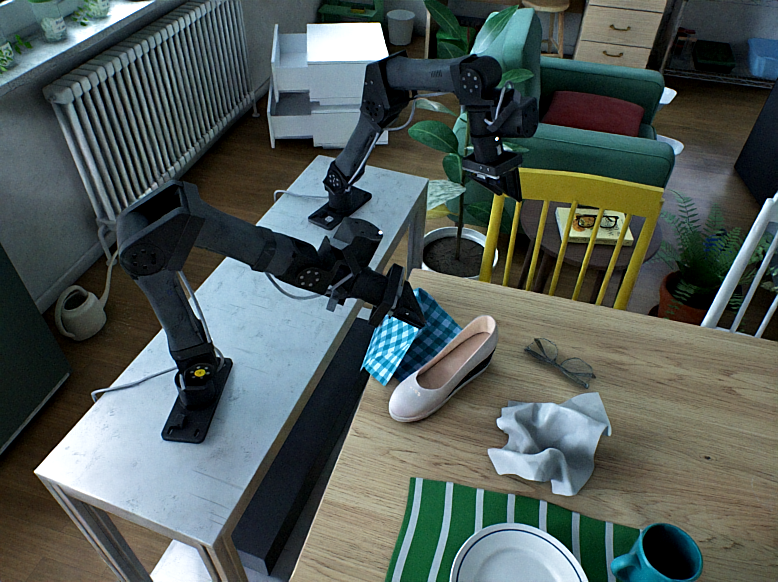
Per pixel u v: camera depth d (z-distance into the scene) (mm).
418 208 1617
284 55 3154
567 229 1475
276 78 2820
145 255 788
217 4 2727
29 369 1766
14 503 1679
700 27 3861
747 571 855
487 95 1039
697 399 1078
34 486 1718
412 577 836
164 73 2467
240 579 1041
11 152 1957
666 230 2694
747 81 3921
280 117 2972
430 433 1013
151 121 2540
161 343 1175
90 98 2088
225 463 985
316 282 947
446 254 2198
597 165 2103
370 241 943
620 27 3398
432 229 2661
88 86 2060
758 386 1103
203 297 1273
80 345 2114
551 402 1066
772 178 2751
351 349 1801
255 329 1208
